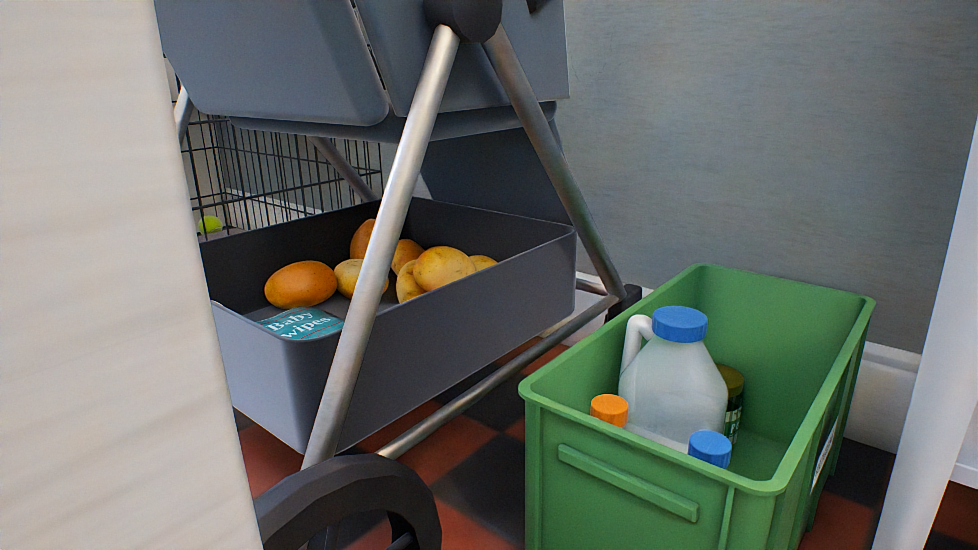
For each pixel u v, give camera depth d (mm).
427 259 728
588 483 475
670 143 868
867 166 711
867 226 730
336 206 1467
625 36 865
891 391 749
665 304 711
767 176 792
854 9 674
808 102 734
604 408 499
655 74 852
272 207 1654
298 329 667
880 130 692
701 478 404
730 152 815
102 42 93
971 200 388
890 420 760
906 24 646
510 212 900
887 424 764
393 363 552
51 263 94
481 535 654
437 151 896
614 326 611
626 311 644
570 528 504
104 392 105
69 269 96
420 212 977
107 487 109
